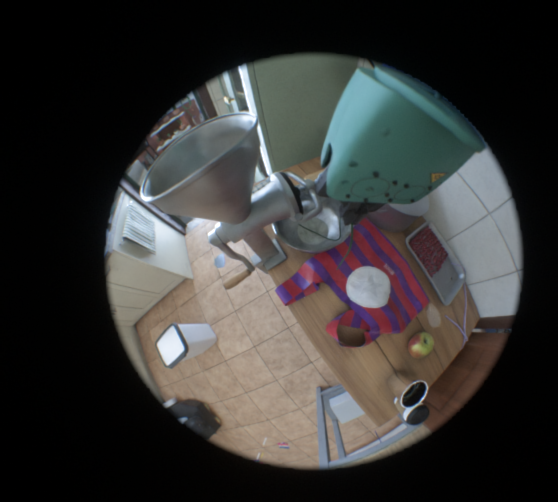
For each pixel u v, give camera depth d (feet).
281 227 1.252
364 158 0.225
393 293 1.180
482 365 0.737
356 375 1.026
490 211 0.712
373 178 0.280
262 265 1.307
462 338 1.063
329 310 1.199
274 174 0.669
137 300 2.485
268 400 2.887
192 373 2.937
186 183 0.231
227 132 0.418
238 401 2.802
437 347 1.062
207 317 3.531
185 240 4.252
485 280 1.000
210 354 3.206
